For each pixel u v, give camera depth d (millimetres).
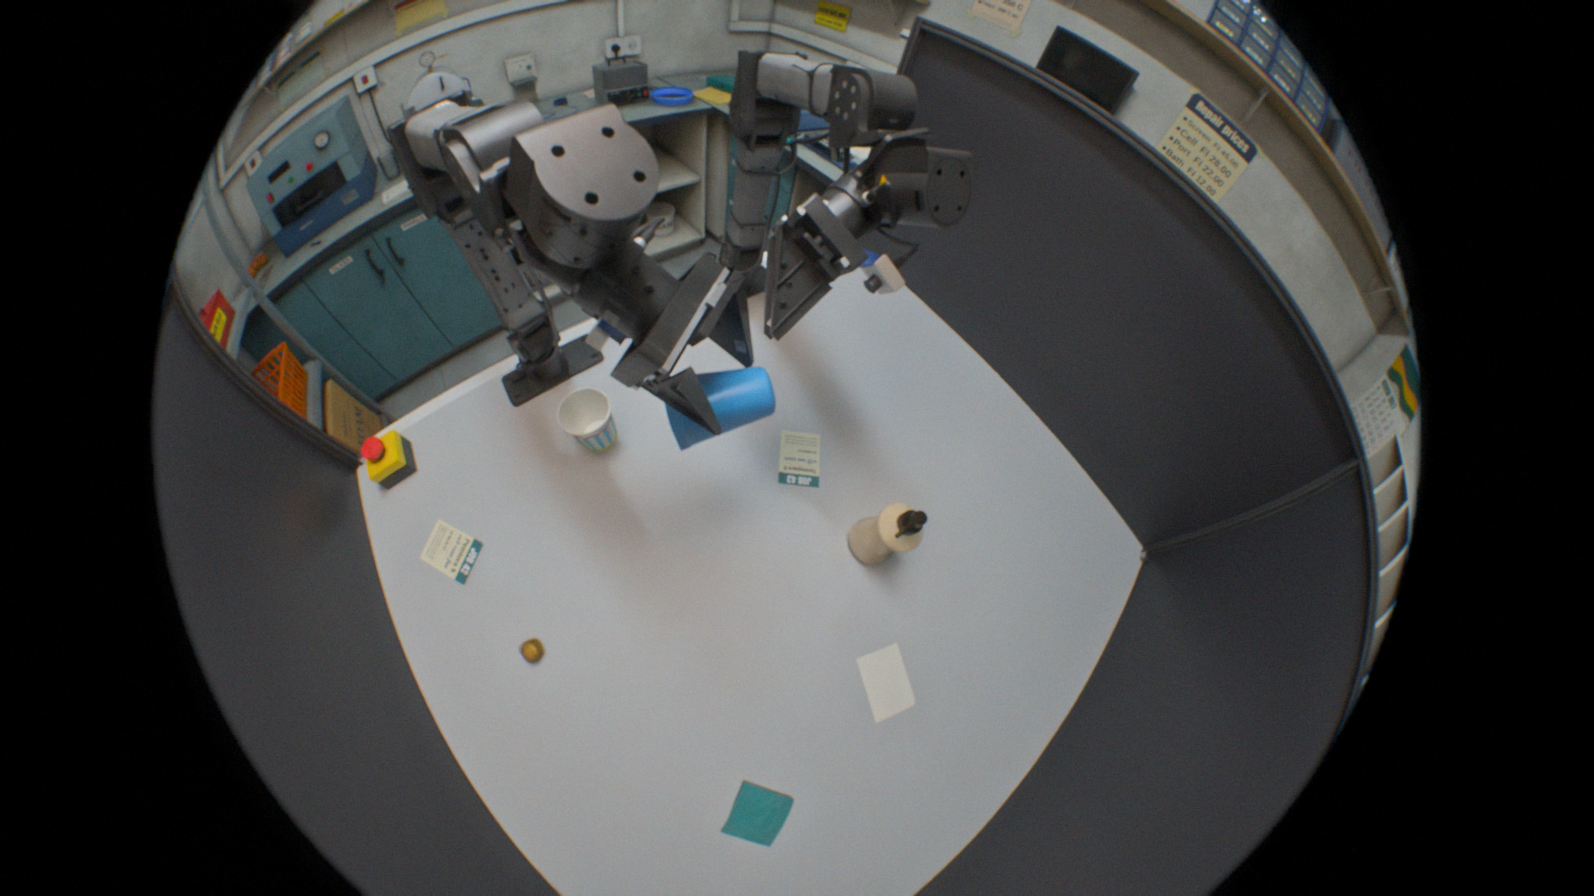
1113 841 202
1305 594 211
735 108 427
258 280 526
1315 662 126
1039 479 690
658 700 420
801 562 541
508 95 1047
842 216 303
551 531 495
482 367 1380
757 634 483
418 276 986
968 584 565
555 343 512
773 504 577
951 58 499
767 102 413
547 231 155
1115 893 124
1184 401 486
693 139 1430
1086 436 688
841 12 1171
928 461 663
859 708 454
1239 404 397
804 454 626
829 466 624
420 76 660
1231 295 351
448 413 541
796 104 350
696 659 454
